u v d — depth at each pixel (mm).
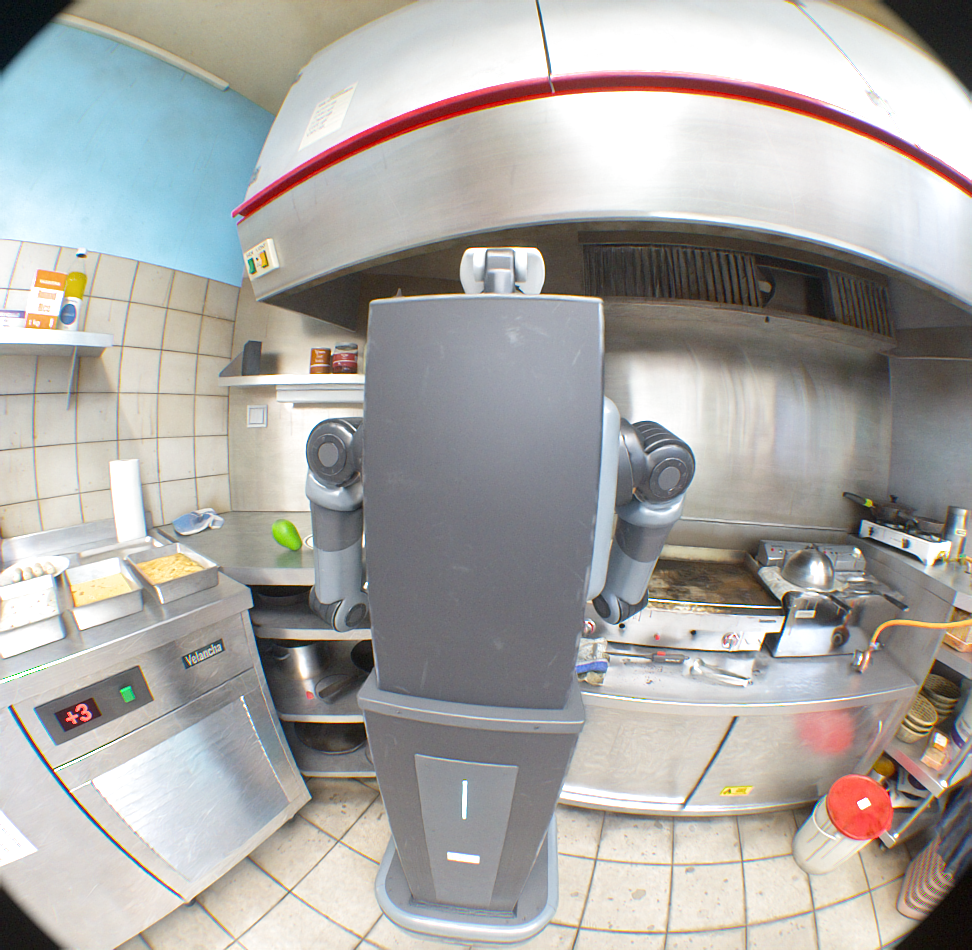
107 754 236
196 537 819
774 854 375
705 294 1002
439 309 239
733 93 227
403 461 256
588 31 271
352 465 448
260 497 1186
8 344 257
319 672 966
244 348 1004
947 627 273
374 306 244
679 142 323
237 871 401
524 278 412
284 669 912
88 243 434
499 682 271
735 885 337
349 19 419
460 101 375
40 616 233
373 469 260
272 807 554
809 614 678
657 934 276
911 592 487
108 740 249
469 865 307
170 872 209
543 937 345
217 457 1084
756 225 354
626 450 390
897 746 308
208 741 451
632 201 421
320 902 398
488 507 253
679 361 1187
